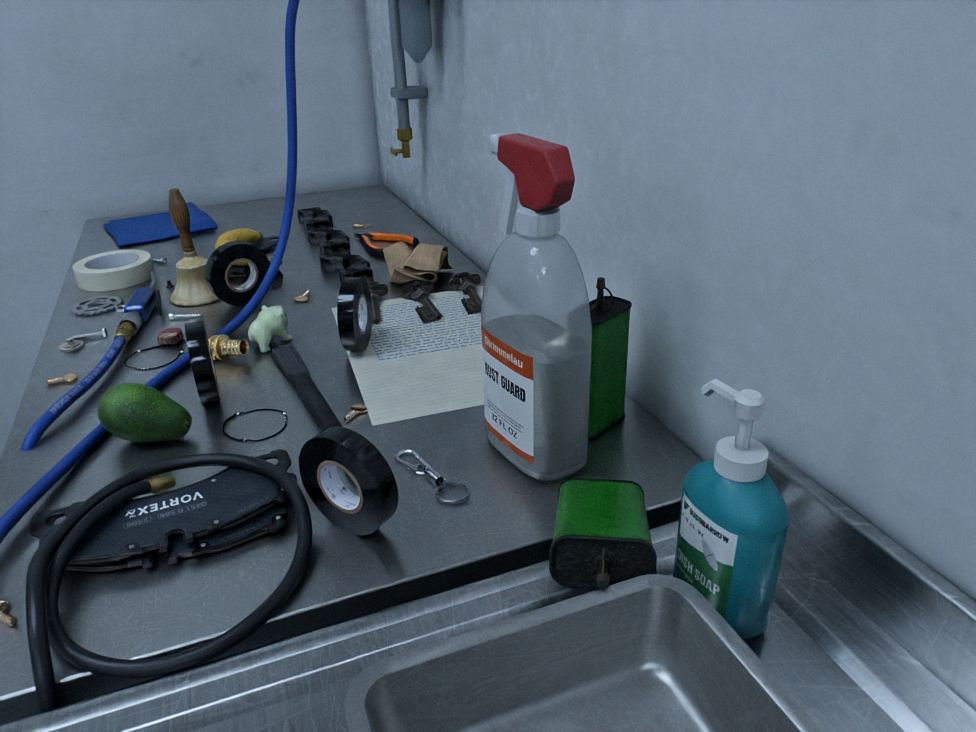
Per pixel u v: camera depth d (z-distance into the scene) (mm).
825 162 489
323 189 1682
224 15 1469
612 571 490
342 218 1453
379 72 1542
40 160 1457
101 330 997
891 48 428
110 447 736
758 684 397
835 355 514
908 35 416
